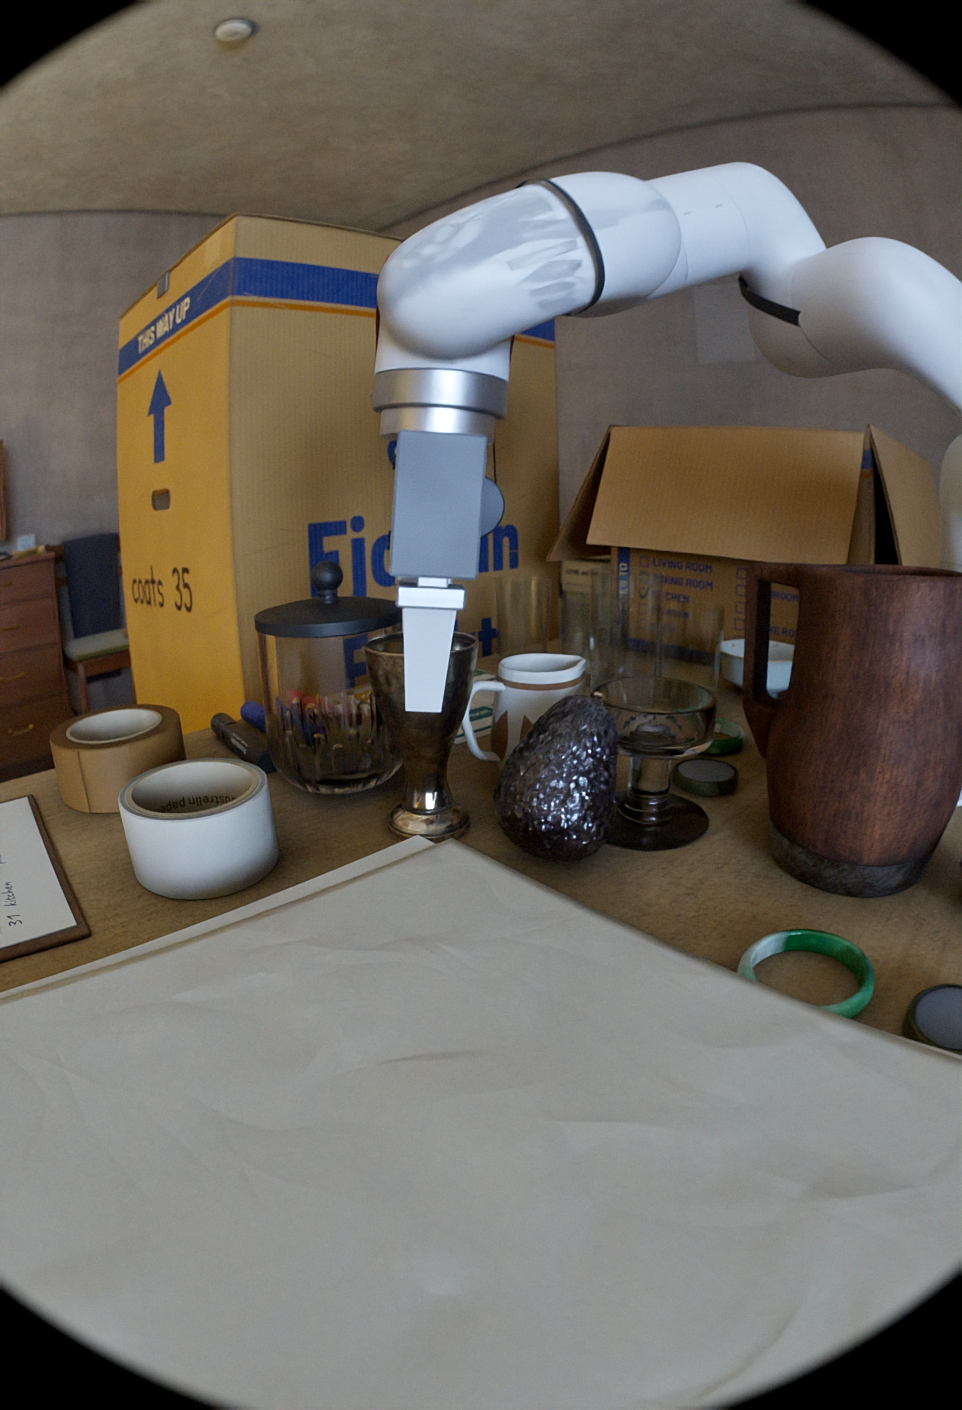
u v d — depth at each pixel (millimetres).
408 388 350
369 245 813
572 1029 231
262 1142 175
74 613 2733
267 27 1226
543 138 2210
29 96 1166
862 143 1500
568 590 2502
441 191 2820
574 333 2662
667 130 2017
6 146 1424
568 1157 172
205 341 766
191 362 804
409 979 262
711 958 305
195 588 897
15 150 1485
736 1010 231
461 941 287
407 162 2449
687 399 2382
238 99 1666
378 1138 181
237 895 368
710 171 326
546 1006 244
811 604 340
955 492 418
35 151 1561
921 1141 146
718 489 731
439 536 349
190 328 796
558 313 313
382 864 352
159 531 974
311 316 786
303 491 840
